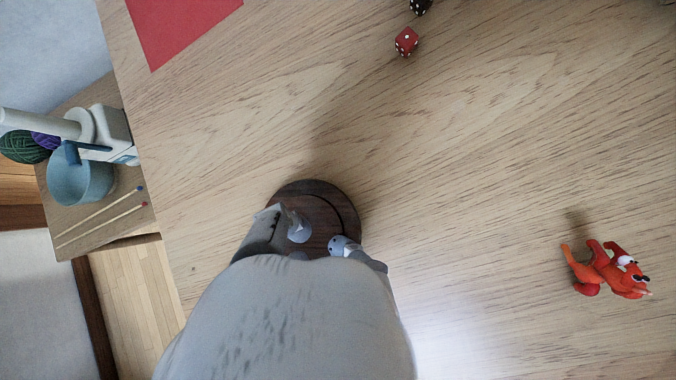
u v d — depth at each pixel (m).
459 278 0.207
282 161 0.249
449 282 0.209
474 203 0.204
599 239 0.182
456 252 0.207
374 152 0.225
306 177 0.242
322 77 0.238
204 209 0.273
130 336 1.316
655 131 0.174
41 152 0.528
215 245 0.269
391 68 0.221
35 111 0.569
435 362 0.211
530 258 0.193
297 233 0.169
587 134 0.184
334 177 0.235
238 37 0.262
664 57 0.173
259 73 0.256
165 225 0.287
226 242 0.266
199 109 0.275
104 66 0.520
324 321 0.058
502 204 0.198
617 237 0.179
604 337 0.181
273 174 0.251
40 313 1.167
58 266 1.281
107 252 1.360
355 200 0.229
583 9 0.185
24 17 0.391
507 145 0.197
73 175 0.504
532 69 0.193
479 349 0.203
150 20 0.293
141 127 0.297
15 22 0.393
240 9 0.261
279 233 0.104
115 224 0.510
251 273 0.067
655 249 0.174
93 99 0.526
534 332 0.193
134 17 0.299
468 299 0.205
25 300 1.138
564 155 0.188
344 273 0.072
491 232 0.200
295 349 0.051
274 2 0.251
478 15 0.203
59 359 1.171
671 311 0.172
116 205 0.509
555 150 0.189
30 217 1.203
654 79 0.174
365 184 0.227
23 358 1.076
